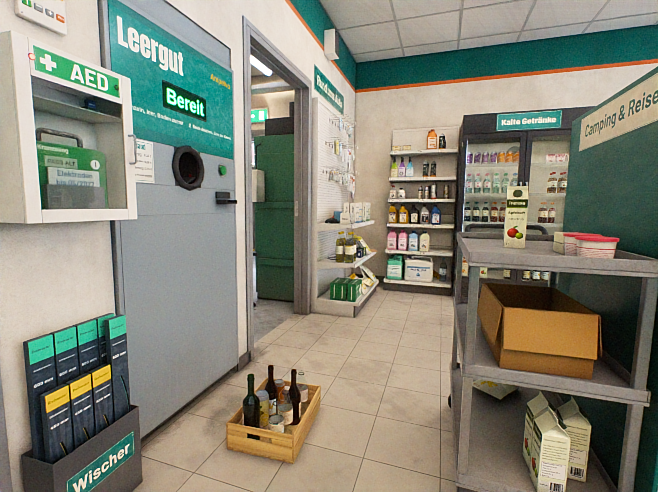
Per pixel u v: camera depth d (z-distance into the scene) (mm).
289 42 2591
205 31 1715
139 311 1376
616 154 1113
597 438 1145
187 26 1593
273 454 1382
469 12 3279
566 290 1486
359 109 4514
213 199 1787
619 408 1020
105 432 1109
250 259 2186
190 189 1601
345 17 3393
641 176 967
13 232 974
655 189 900
